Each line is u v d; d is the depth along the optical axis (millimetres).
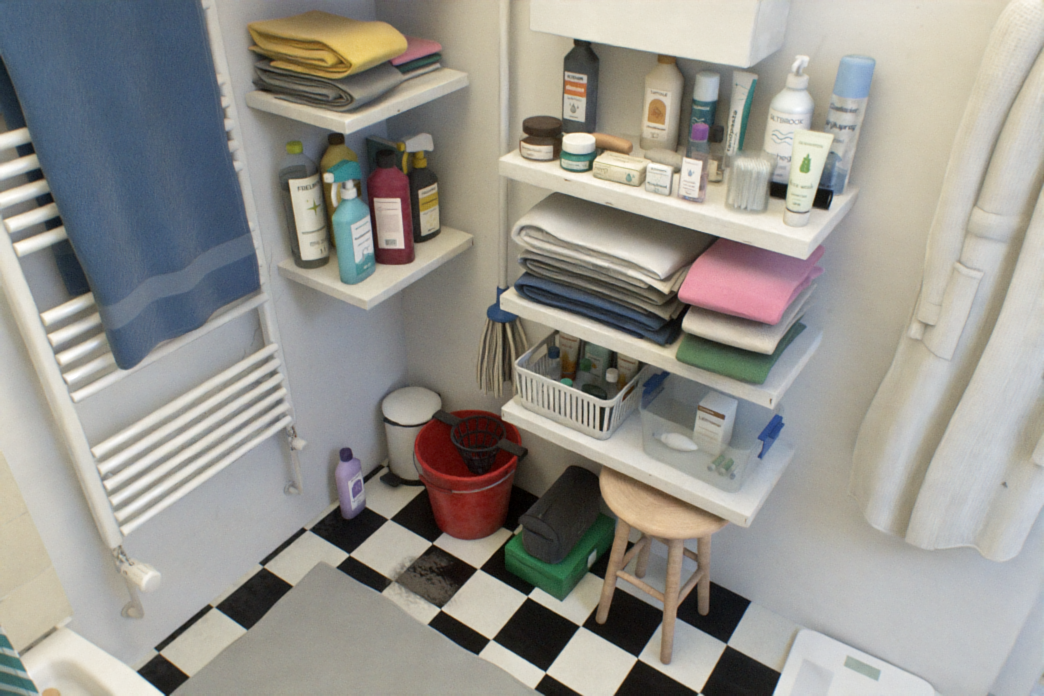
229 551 2126
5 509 1574
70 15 1289
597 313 1659
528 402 1912
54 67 1287
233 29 1653
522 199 1952
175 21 1427
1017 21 1164
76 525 1727
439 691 1914
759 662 1990
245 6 1659
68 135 1328
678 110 1574
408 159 1970
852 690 1905
